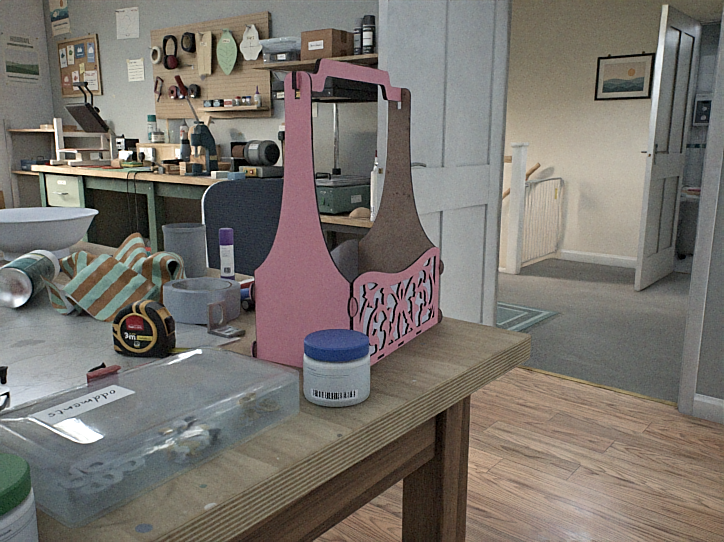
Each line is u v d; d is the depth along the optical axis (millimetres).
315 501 664
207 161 3674
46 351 777
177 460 513
